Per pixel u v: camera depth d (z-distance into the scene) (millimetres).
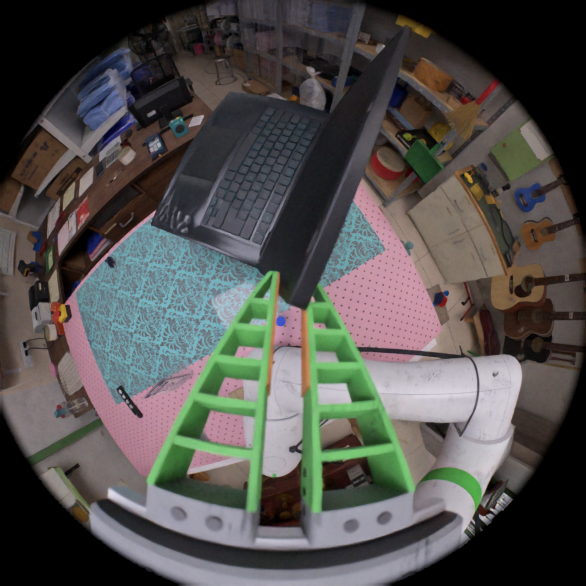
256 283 579
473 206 774
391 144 1375
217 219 304
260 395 54
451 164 955
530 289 595
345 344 74
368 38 414
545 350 501
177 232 308
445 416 172
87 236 914
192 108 726
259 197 299
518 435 665
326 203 82
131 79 670
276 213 302
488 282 1164
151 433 538
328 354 307
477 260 944
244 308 82
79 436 522
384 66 66
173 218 304
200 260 582
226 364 63
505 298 819
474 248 928
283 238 159
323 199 89
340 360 79
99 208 678
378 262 590
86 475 403
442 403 175
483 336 1251
